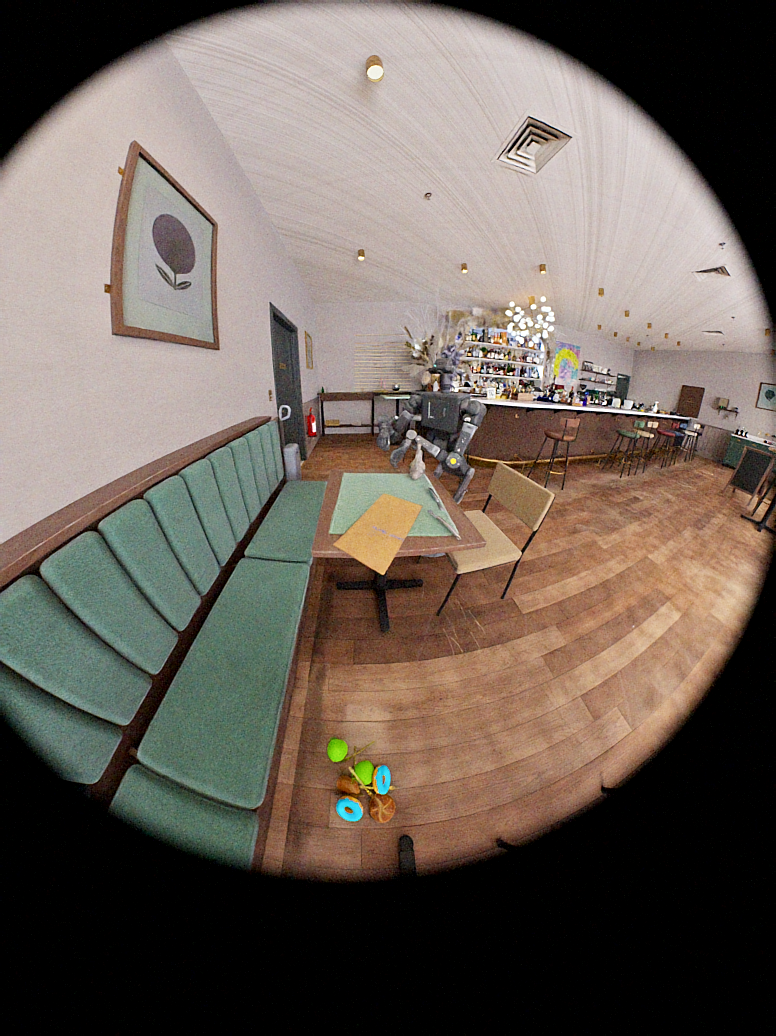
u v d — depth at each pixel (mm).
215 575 691
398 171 949
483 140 549
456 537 629
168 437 710
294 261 2303
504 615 810
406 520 740
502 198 991
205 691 322
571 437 1696
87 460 375
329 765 302
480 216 1282
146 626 336
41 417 245
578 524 1312
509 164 657
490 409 2500
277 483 1536
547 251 1459
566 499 1705
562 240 1196
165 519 500
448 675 596
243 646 482
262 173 910
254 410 1522
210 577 658
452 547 595
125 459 508
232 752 192
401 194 1190
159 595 413
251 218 1129
